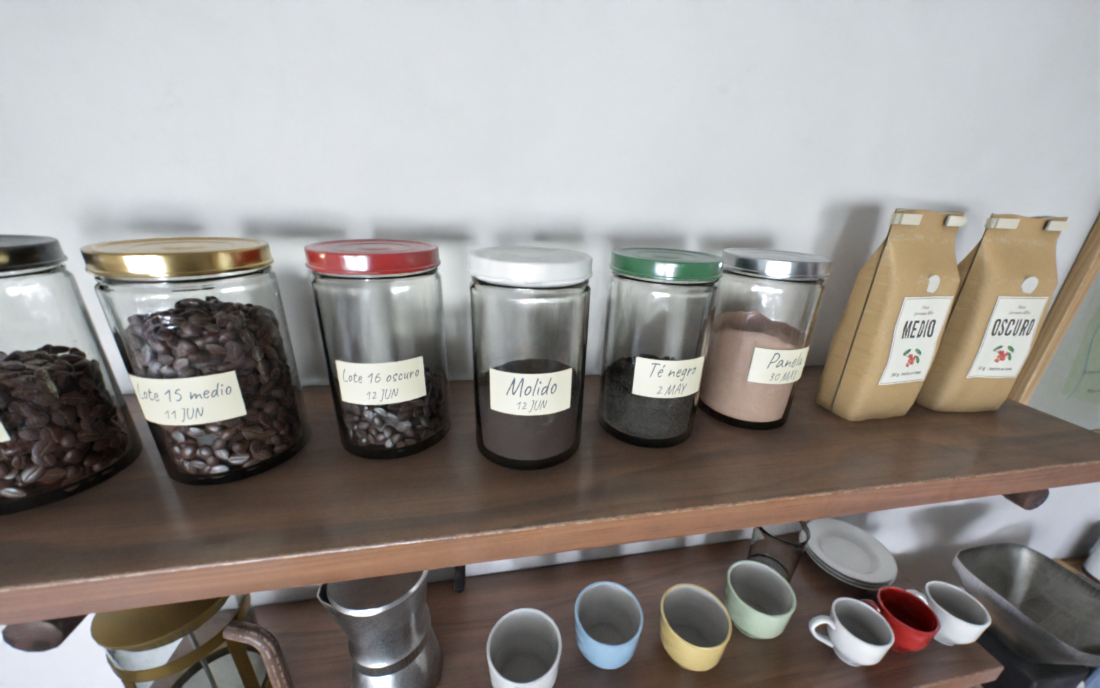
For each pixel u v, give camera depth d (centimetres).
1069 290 59.9
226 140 34.9
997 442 39.5
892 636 47.5
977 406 44.9
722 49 39.8
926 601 53.1
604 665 46.1
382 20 33.9
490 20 35.3
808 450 36.7
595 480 31.4
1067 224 40.1
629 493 30.2
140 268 23.2
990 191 52.0
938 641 53.1
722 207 45.8
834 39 41.5
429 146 38.0
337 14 33.2
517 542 26.9
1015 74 46.7
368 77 35.2
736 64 40.5
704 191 44.7
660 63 39.2
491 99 37.5
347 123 36.1
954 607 54.6
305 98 34.8
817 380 51.8
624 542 28.9
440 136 37.9
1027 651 57.4
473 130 38.2
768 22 39.7
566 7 36.1
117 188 34.6
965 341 41.9
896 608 54.3
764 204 46.7
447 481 30.5
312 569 24.5
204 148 34.8
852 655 48.0
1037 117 49.4
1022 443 39.5
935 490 33.9
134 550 23.7
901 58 43.5
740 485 31.6
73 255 35.8
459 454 33.7
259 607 53.3
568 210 42.6
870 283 38.9
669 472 32.8
